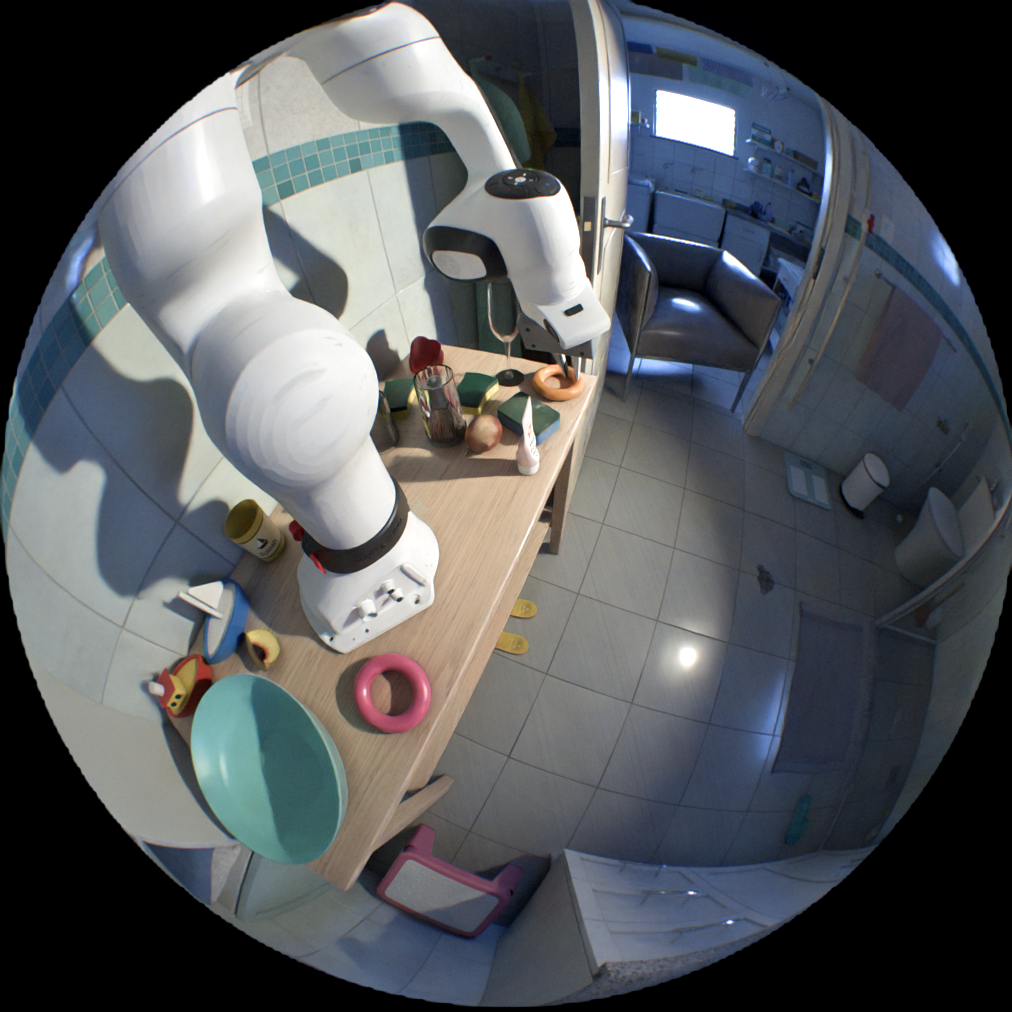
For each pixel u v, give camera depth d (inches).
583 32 5.93
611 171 19.55
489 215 10.31
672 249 57.16
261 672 15.18
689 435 62.46
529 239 10.77
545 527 43.23
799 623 40.46
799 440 56.24
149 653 12.21
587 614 45.64
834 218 22.00
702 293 62.43
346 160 14.43
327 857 9.34
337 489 10.28
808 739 29.66
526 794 32.75
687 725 35.59
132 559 11.24
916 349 23.75
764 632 40.85
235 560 19.14
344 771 11.26
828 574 43.87
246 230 5.20
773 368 50.15
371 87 4.48
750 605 43.50
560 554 50.86
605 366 62.56
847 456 51.07
